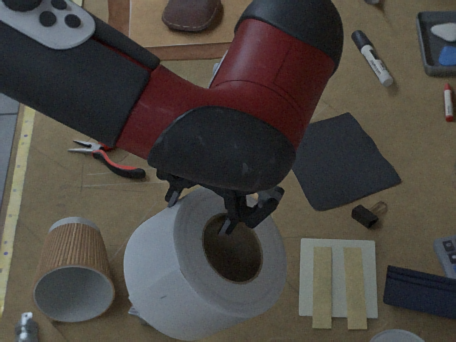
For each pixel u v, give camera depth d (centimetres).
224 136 72.4
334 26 80.7
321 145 146.5
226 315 103.2
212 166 73.6
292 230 135.2
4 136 280.9
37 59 70.6
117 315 126.2
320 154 145.1
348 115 150.7
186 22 165.1
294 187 140.9
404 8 169.9
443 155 144.3
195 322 105.8
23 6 70.0
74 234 125.0
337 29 81.0
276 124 74.3
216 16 169.6
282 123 74.7
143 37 166.3
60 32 70.6
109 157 146.8
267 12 79.7
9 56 70.7
